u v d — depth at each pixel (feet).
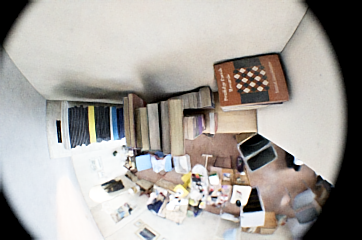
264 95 0.650
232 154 6.180
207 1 0.281
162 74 1.294
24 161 0.343
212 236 4.038
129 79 1.343
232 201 4.000
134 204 8.045
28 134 0.529
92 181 7.595
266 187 4.114
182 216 6.113
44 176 0.725
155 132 0.951
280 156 3.823
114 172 10.102
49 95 1.124
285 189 3.007
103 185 11.032
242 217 3.053
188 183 7.657
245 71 0.746
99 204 7.349
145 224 5.938
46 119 1.264
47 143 1.234
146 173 12.384
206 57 0.876
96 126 1.303
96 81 1.190
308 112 0.280
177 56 0.878
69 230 0.574
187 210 7.042
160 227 5.690
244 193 3.648
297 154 0.379
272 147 2.802
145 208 8.026
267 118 1.122
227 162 6.377
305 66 0.228
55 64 0.526
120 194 9.918
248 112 1.785
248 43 0.543
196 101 2.020
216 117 2.102
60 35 0.294
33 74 0.446
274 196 3.472
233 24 0.403
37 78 0.543
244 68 0.748
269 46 0.477
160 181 9.988
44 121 1.183
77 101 1.972
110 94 1.950
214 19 0.401
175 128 0.794
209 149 7.340
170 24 0.477
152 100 3.097
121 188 11.052
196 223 5.803
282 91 0.524
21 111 0.392
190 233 4.799
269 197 3.730
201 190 5.086
